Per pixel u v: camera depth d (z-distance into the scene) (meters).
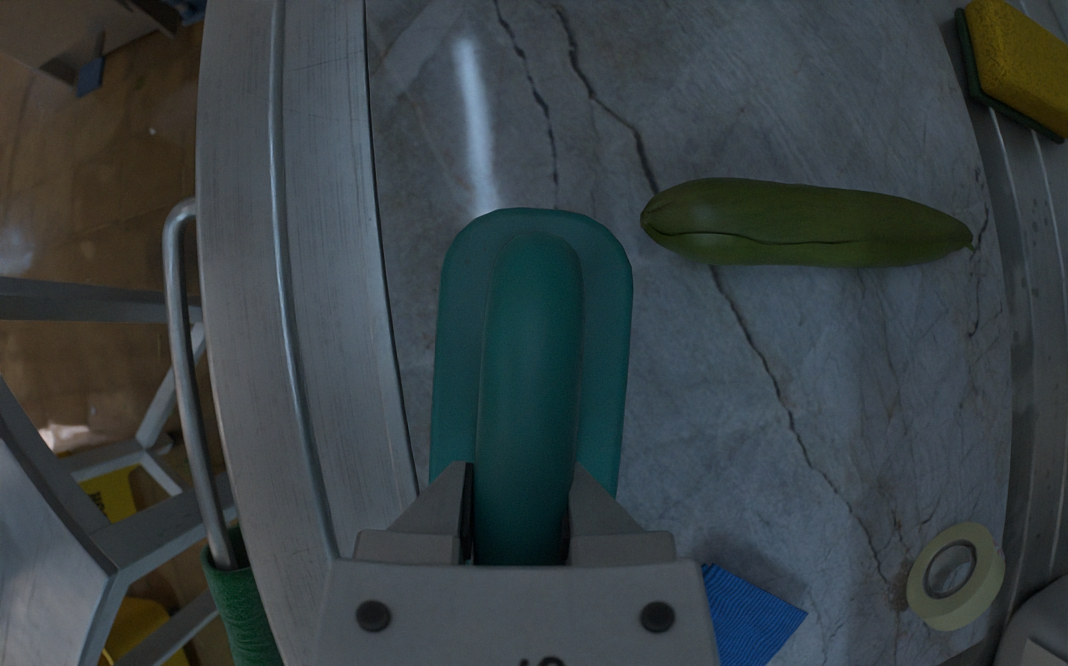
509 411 0.131
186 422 0.275
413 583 0.093
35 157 1.107
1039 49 0.190
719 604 0.214
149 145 1.099
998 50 0.195
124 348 1.099
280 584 0.235
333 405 0.239
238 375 0.235
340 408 0.239
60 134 1.106
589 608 0.090
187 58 1.099
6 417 0.308
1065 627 0.175
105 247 1.101
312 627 0.235
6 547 0.284
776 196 0.193
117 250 1.100
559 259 0.141
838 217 0.192
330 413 0.239
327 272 0.239
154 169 1.099
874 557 0.227
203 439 0.281
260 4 0.236
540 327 0.131
